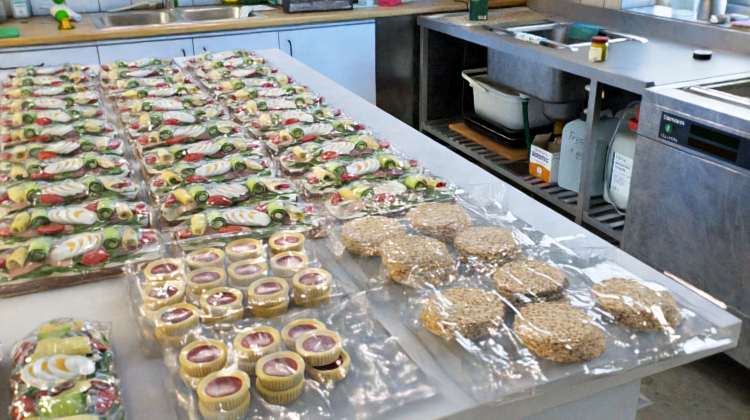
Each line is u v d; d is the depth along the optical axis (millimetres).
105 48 3057
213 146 1420
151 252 1048
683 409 2125
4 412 758
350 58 3539
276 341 807
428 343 859
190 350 800
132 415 749
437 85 3808
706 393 2192
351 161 1408
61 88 1888
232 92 1890
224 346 798
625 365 835
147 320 916
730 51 2716
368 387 784
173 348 858
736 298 2064
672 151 2182
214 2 3754
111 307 946
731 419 2085
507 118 3289
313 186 1261
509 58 3123
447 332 859
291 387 754
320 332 824
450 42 3746
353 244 1069
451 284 989
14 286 977
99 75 2150
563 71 2871
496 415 773
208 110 1676
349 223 1104
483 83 3401
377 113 1776
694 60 2587
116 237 1041
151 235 1071
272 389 751
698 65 2513
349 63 3547
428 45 3698
